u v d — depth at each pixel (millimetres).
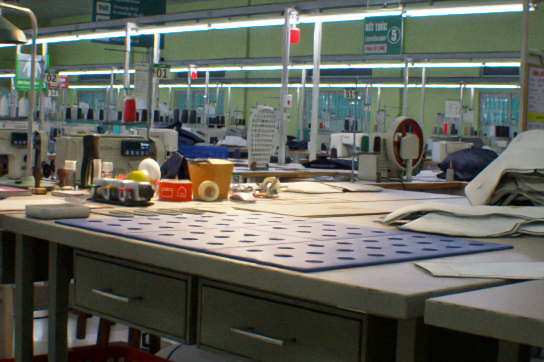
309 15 8463
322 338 1500
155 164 3131
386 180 6604
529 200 2579
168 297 1783
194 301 1746
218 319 1680
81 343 4633
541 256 1716
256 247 1652
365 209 2539
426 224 2039
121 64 18873
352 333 1455
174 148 8463
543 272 1479
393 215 2166
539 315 1140
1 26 2490
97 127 13081
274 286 1444
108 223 1926
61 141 3965
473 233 1995
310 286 1390
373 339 1449
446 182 6811
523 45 6729
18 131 5120
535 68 6797
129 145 4132
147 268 1833
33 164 5185
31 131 2792
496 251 1771
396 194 3287
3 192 2511
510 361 1259
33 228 1962
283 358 1562
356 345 1449
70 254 2397
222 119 18168
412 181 6755
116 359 2850
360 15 8049
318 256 1569
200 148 9181
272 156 9051
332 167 8620
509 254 1732
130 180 2721
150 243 1689
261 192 2867
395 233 1969
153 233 1791
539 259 1673
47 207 2090
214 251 1578
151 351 3912
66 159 3948
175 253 1617
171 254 1625
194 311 1747
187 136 9933
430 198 3163
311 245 1727
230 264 1516
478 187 2559
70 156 3954
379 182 6393
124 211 2219
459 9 7319
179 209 2356
